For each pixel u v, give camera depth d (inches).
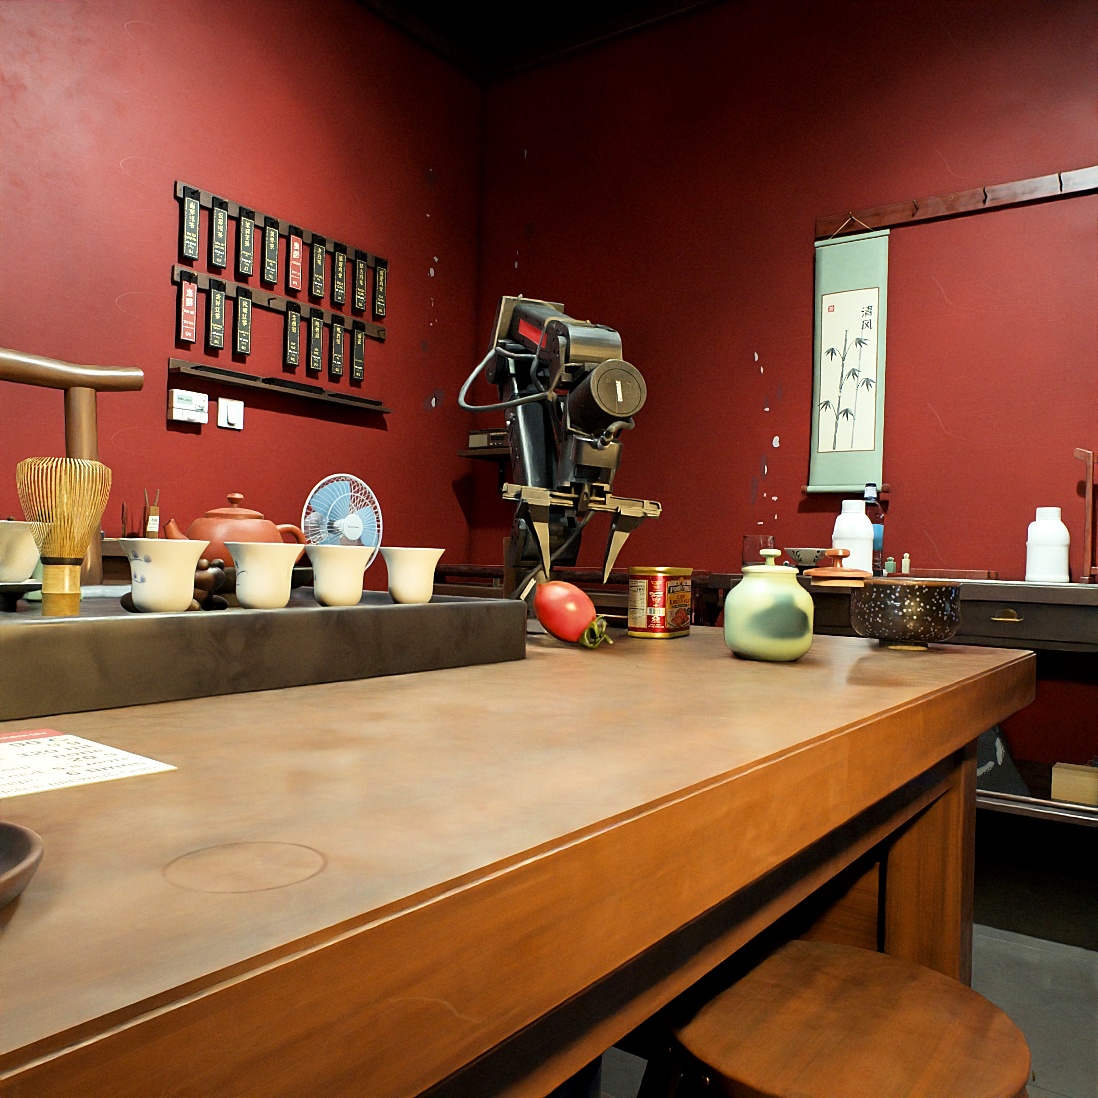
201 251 108.77
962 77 107.21
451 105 142.80
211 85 109.39
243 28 112.75
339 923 9.31
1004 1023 30.60
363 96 128.42
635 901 13.79
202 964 8.30
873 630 41.44
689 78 127.53
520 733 19.48
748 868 17.07
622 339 132.79
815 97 117.22
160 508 105.25
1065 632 78.55
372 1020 9.54
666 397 128.50
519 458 47.03
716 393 124.17
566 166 139.08
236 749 17.14
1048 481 101.23
